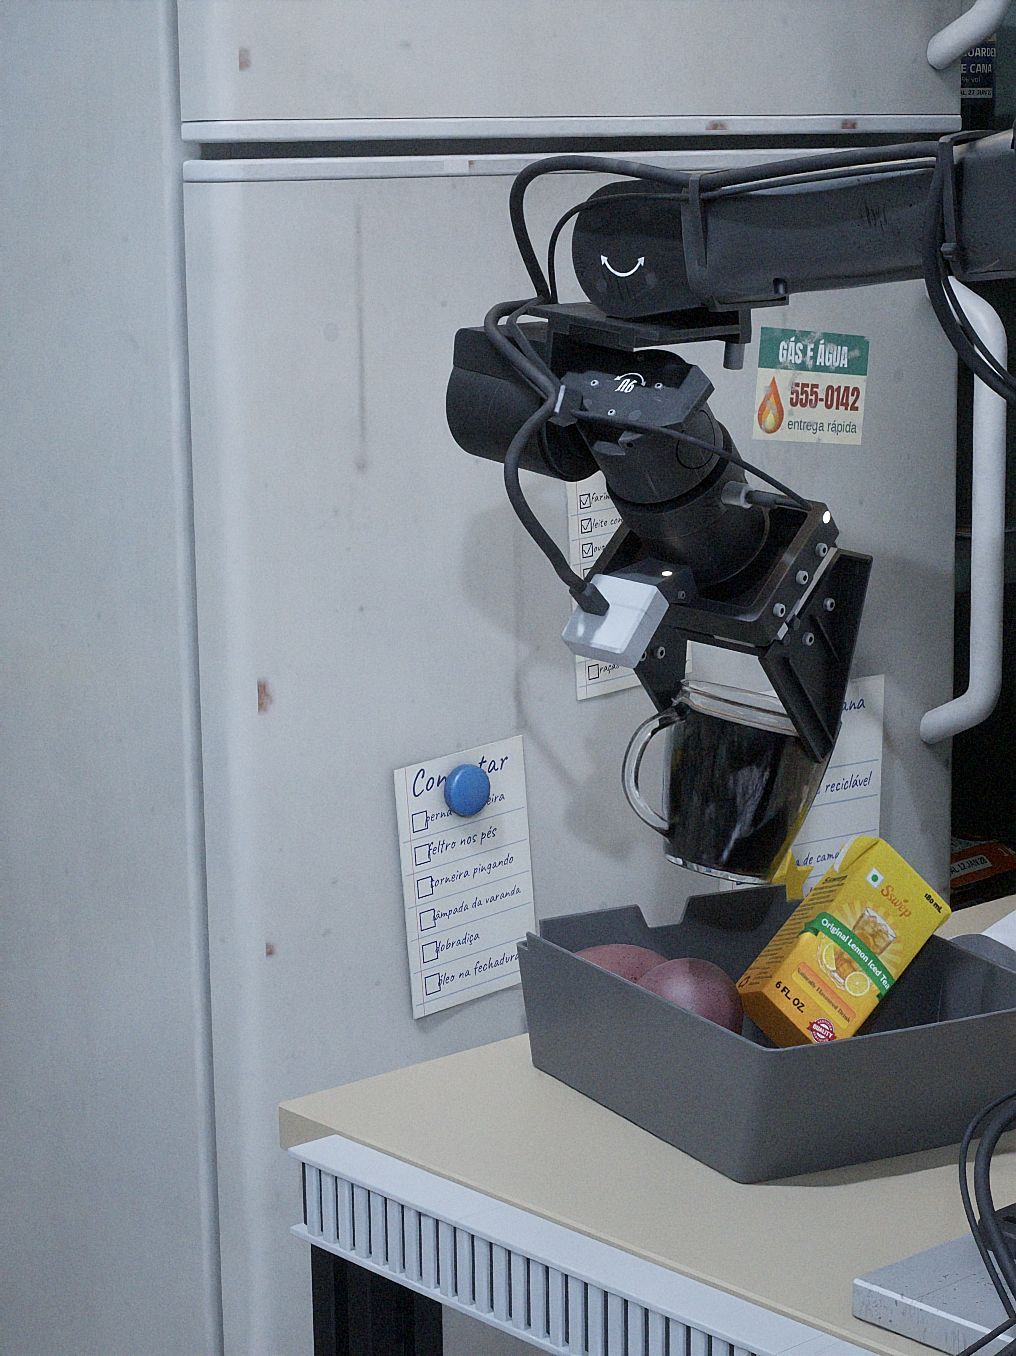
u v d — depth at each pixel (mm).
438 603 1637
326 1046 1635
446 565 1636
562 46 1640
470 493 1639
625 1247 1245
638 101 1683
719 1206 1286
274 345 1550
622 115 1676
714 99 1723
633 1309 1200
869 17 1805
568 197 1658
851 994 1401
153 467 1602
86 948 1727
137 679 1643
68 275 1644
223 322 1536
